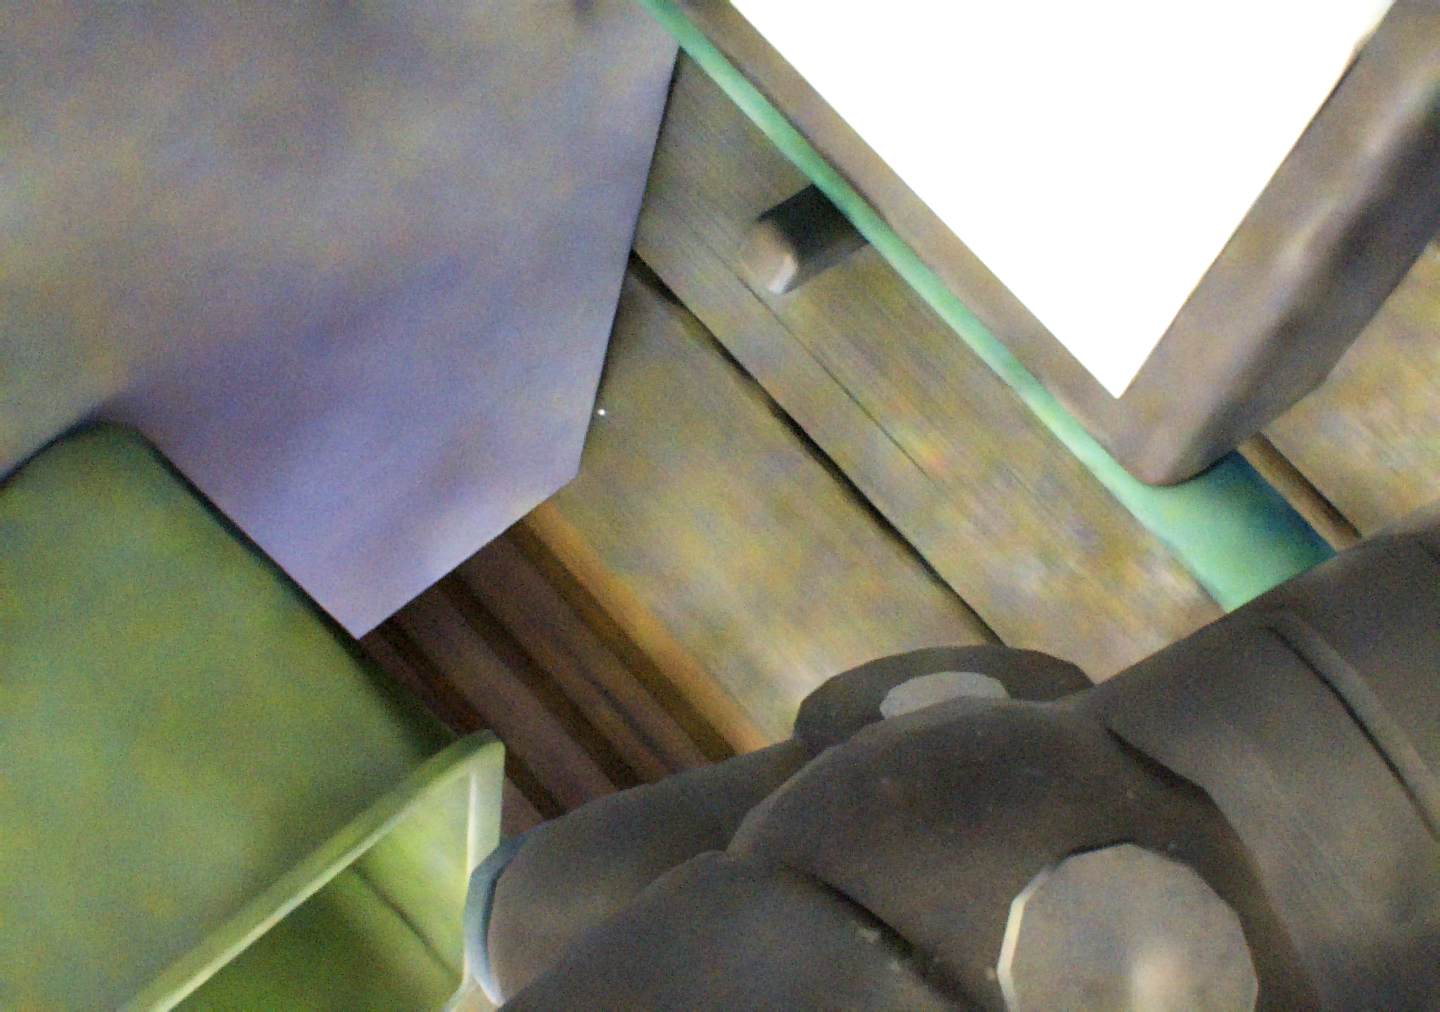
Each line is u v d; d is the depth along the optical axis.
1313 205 0.366
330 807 0.690
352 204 0.739
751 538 0.932
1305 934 0.184
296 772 0.693
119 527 0.711
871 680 0.261
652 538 0.981
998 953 0.177
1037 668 0.260
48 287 0.669
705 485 0.935
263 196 0.705
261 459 0.811
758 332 0.861
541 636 1.517
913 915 0.178
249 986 0.845
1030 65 0.382
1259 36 0.360
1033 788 0.182
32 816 0.688
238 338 0.750
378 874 0.834
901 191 0.406
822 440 0.869
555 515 1.424
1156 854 0.180
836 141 0.410
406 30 0.694
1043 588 0.827
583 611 1.453
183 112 0.654
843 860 0.182
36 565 0.708
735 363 0.886
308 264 0.746
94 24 0.606
